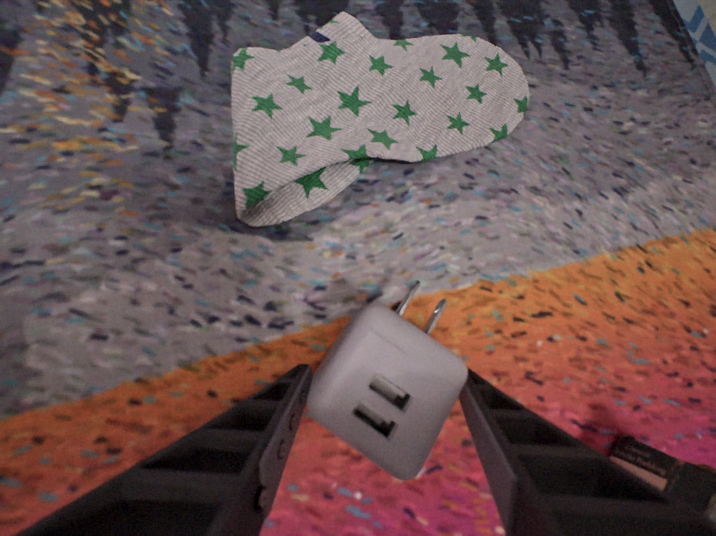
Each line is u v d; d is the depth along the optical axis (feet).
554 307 0.455
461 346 0.426
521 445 0.222
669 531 0.169
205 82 0.475
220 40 0.495
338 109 0.461
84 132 0.434
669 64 0.601
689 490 0.320
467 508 0.380
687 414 0.441
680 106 0.579
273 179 0.380
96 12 0.481
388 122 0.469
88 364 0.368
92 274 0.392
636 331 0.462
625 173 0.528
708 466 0.323
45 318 0.374
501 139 0.514
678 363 0.458
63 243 0.397
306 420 0.382
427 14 0.559
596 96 0.560
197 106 0.464
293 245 0.431
